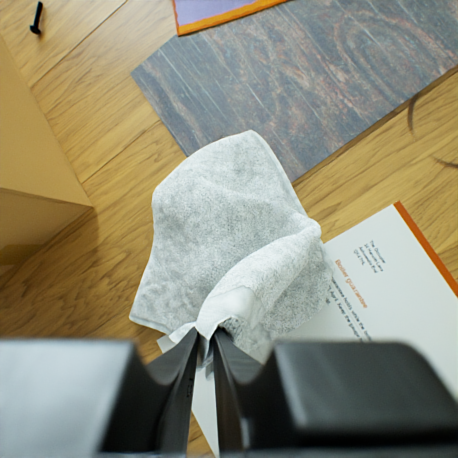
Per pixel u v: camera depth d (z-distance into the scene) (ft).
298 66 0.920
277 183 0.897
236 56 0.964
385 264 0.838
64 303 1.050
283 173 0.895
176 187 0.828
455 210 0.812
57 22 1.134
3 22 1.193
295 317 0.834
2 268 1.068
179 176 0.837
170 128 0.997
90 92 1.082
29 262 1.092
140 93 1.038
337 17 0.904
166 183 0.851
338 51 0.897
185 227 0.818
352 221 0.866
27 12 1.169
